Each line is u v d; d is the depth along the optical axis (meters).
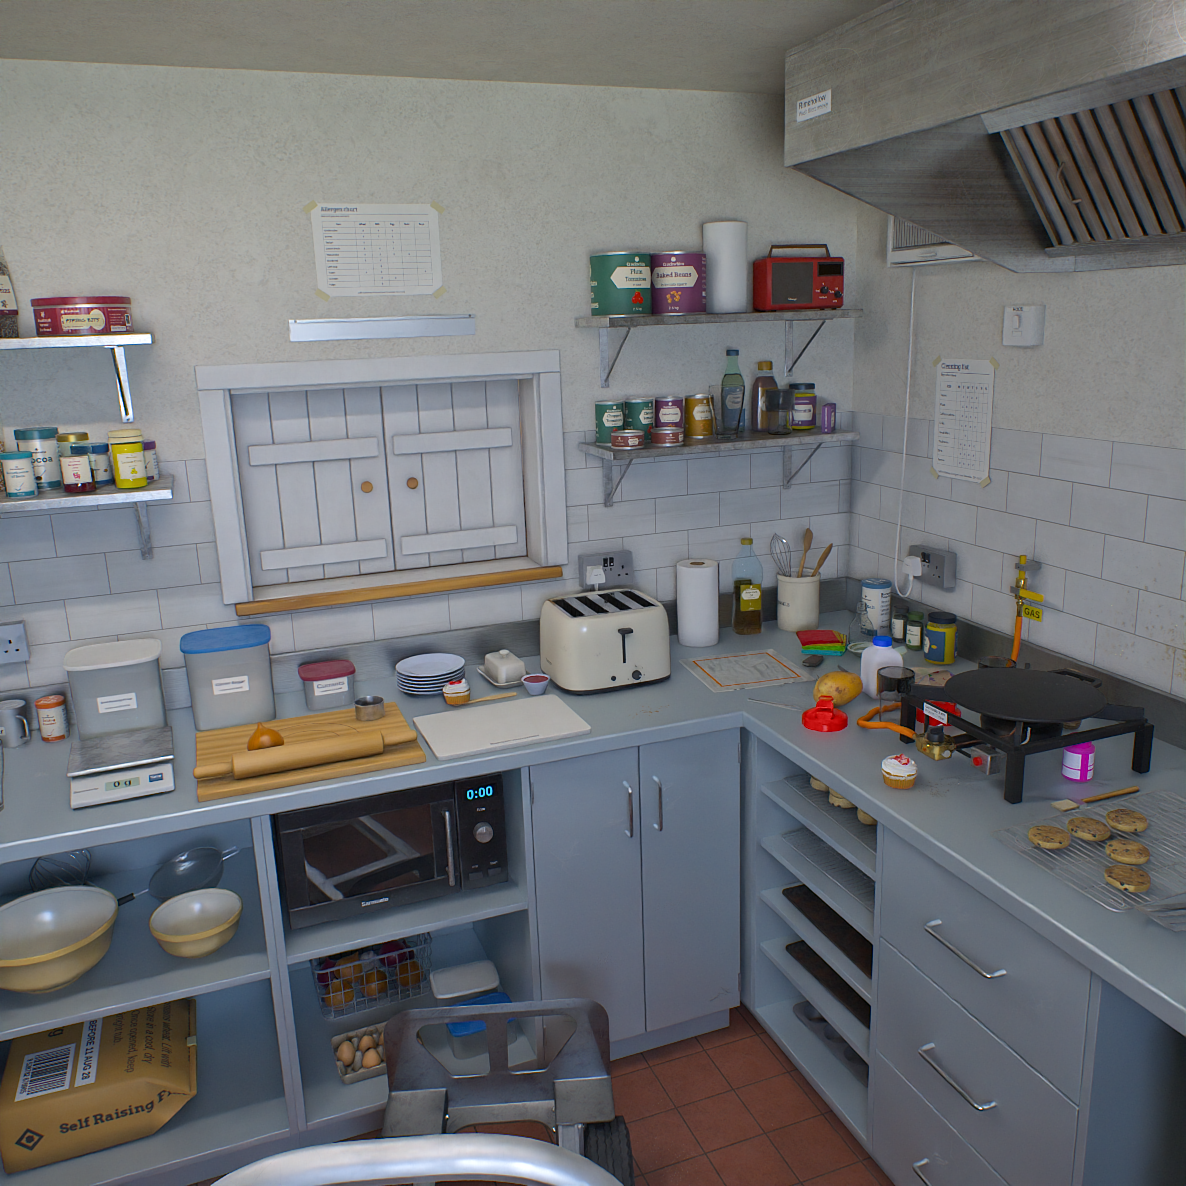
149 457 2.323
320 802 2.096
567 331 2.715
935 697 2.157
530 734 2.288
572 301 2.703
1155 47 1.209
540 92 2.560
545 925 2.376
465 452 2.823
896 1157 2.072
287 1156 0.782
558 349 2.707
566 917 2.391
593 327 2.738
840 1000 2.297
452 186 2.534
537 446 2.756
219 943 2.204
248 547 2.675
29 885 2.524
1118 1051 1.558
